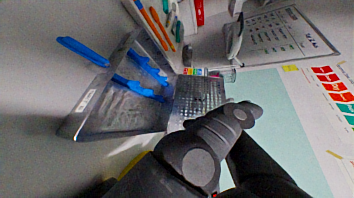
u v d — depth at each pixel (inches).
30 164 2.36
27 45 2.37
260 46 28.70
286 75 23.01
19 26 2.28
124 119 4.92
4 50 2.10
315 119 17.94
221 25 40.37
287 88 21.75
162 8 9.35
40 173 2.49
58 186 2.77
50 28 2.73
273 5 34.74
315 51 22.73
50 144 2.66
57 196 2.75
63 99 2.93
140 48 6.26
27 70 2.36
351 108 16.90
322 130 17.01
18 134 2.23
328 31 24.02
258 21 33.42
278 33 28.47
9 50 2.16
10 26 2.18
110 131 4.22
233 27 11.73
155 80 7.87
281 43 26.72
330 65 20.77
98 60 2.96
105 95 4.07
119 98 4.69
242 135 2.30
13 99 2.18
